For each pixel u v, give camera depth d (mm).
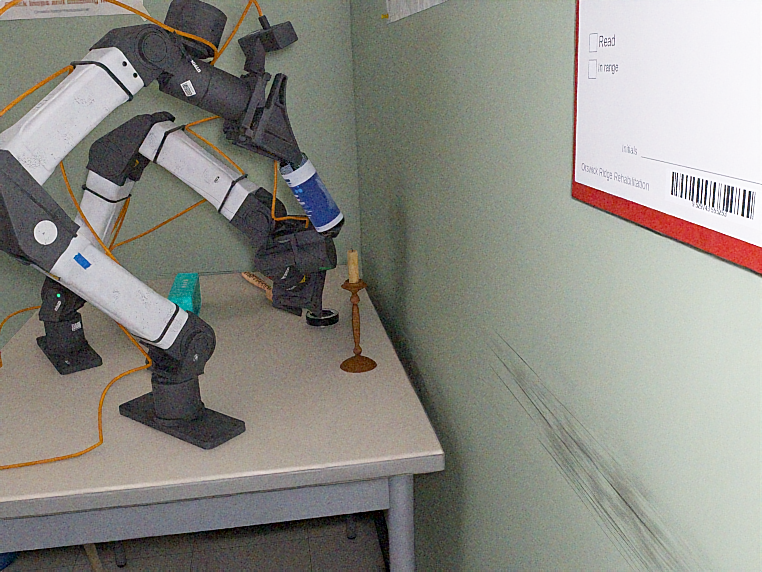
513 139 656
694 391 395
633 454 473
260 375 1168
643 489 462
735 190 327
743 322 347
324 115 1785
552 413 615
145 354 995
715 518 383
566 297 565
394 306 1423
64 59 1658
